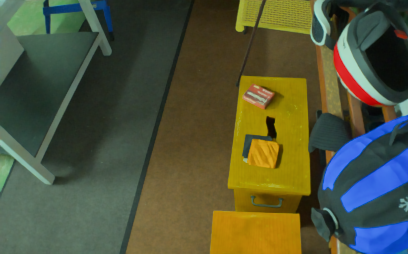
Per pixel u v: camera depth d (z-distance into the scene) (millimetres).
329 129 711
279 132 1118
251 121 1161
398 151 479
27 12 2760
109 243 1406
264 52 2012
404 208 436
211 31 2202
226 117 1745
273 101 1203
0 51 1792
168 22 2330
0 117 1653
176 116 1793
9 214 1548
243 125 1155
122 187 1569
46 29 2340
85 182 1611
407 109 1409
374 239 458
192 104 1830
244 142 1106
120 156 1680
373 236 456
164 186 1545
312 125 1644
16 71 1874
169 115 1803
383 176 466
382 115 1400
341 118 737
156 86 1951
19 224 1509
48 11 2266
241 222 947
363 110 1439
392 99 634
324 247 1279
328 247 1277
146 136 1737
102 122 1836
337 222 508
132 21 2400
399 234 441
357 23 674
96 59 2185
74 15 2587
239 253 893
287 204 1124
